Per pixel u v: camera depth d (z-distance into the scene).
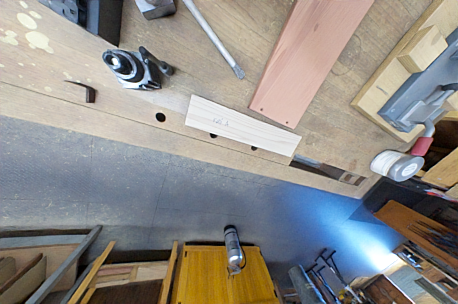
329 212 2.159
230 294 1.334
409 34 0.283
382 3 0.257
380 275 3.961
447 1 0.264
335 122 0.346
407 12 0.273
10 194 1.050
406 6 0.268
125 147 1.075
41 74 0.198
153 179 1.245
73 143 0.991
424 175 0.785
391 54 0.295
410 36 0.280
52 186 1.084
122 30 0.195
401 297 3.618
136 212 1.355
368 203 2.285
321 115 0.328
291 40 0.230
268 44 0.240
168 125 0.260
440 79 0.313
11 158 0.960
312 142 0.358
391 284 3.725
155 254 1.670
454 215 2.820
